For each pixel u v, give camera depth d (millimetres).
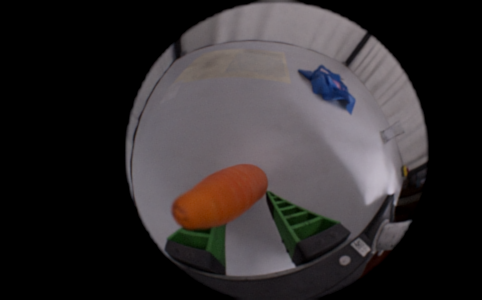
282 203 93
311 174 205
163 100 168
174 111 172
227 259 111
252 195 61
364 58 468
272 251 138
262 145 200
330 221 59
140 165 100
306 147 222
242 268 109
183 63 238
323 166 217
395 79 285
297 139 223
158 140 141
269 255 133
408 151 371
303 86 299
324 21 253
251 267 114
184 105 184
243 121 207
